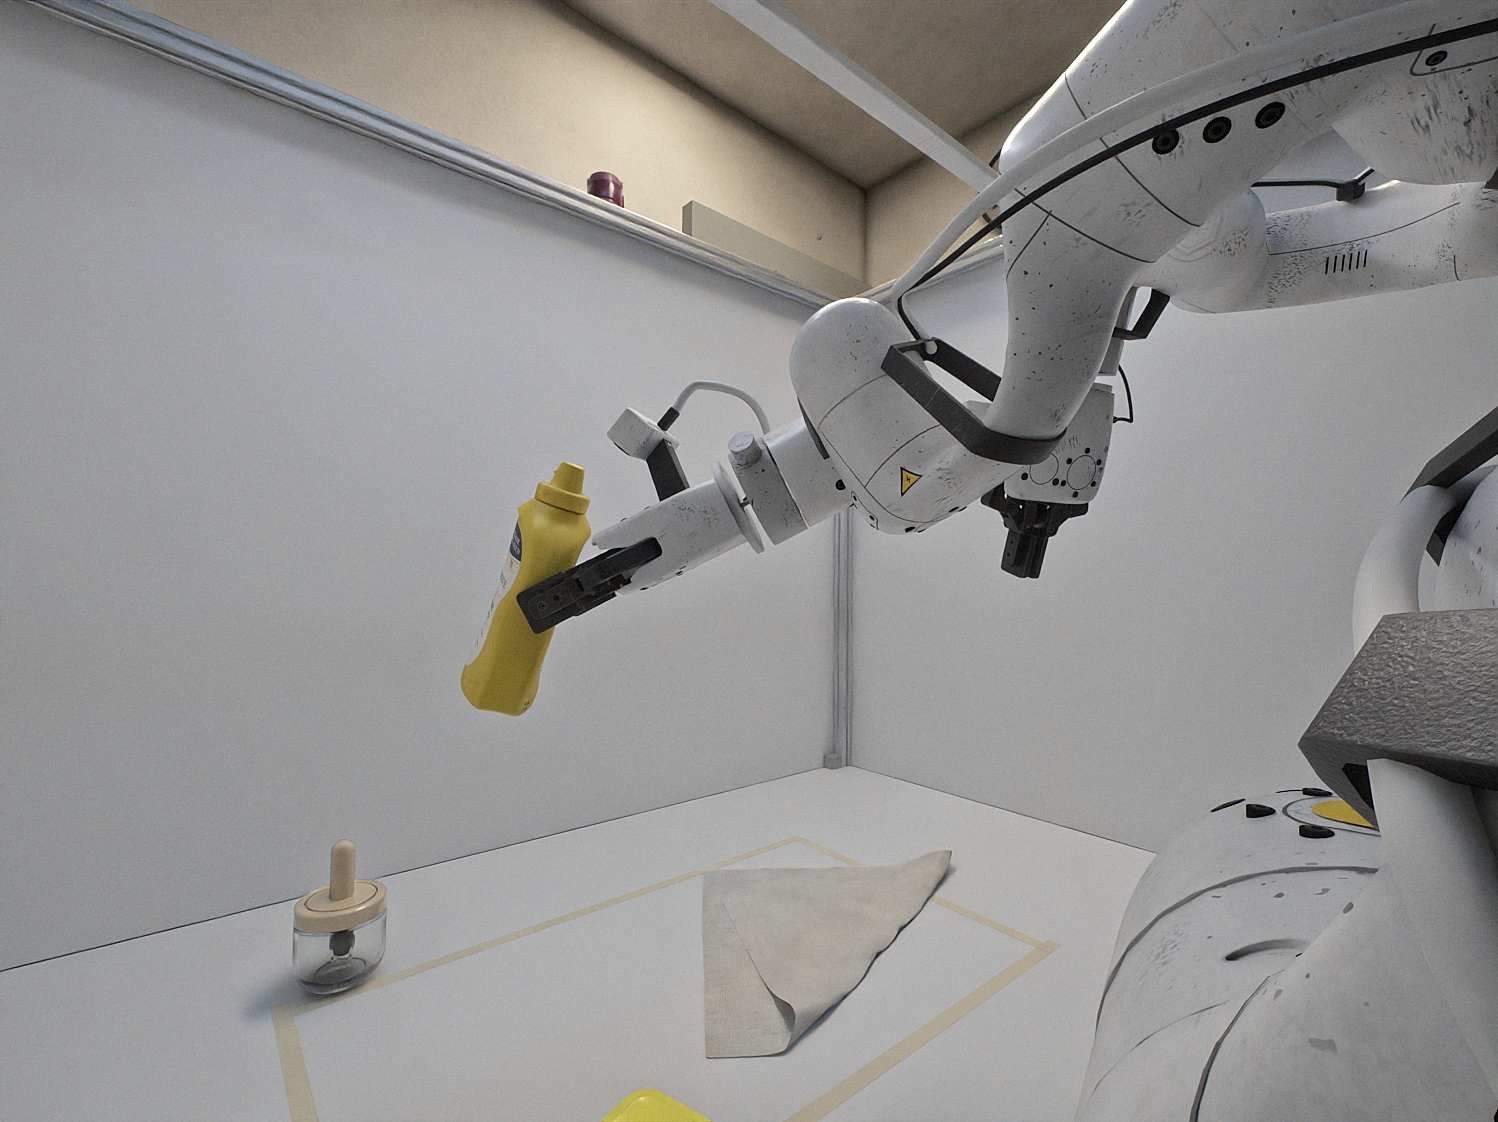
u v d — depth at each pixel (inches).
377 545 35.52
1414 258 17.19
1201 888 4.89
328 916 24.86
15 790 26.86
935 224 88.72
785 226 86.81
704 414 49.75
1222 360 37.68
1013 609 46.86
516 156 63.10
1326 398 34.13
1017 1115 19.90
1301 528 34.76
